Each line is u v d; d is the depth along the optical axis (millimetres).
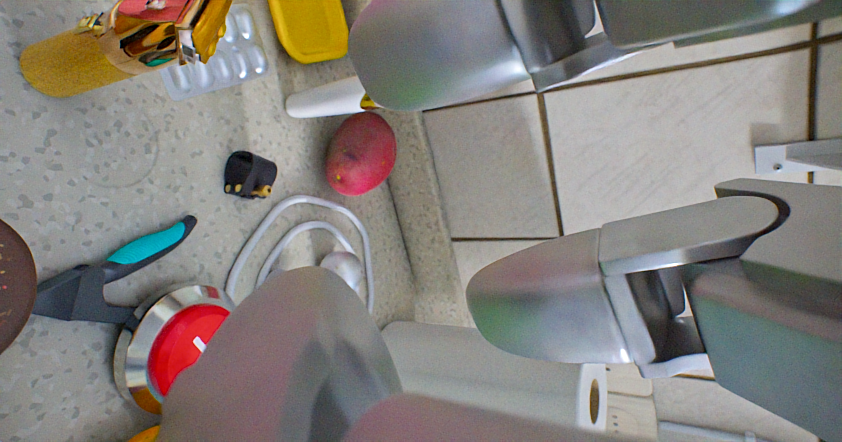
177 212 374
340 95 418
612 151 481
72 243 315
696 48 418
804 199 78
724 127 429
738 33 57
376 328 63
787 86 399
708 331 78
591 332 92
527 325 98
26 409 294
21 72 296
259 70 441
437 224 588
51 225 306
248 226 427
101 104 333
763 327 67
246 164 421
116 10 240
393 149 496
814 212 75
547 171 519
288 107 456
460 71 80
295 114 457
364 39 86
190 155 385
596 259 91
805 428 71
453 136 556
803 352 64
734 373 77
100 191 330
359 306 61
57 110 311
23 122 297
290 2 474
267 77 452
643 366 93
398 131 566
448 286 615
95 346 324
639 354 92
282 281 65
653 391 555
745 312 69
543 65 76
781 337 66
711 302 74
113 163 338
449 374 496
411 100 88
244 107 429
